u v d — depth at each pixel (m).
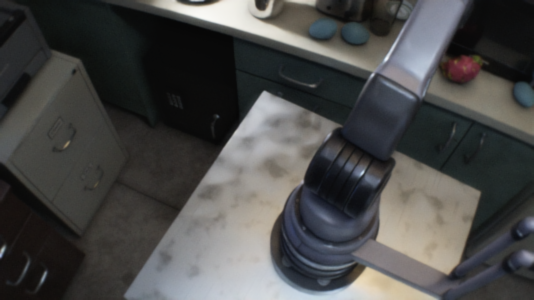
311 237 0.640
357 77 1.171
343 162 0.520
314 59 1.157
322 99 1.321
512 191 1.259
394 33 1.174
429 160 1.334
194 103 1.805
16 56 1.233
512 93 1.066
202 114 1.855
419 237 0.860
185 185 1.933
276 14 1.190
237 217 0.891
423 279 0.625
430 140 1.250
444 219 0.879
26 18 1.214
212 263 0.839
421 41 0.500
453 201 0.900
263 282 0.819
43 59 1.367
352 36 1.108
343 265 0.667
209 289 0.811
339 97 1.277
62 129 1.437
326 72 1.210
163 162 1.994
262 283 0.818
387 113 0.504
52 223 1.827
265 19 1.199
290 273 0.783
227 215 0.893
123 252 1.765
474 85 1.078
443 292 0.612
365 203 0.510
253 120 1.015
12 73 1.243
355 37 1.108
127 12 1.521
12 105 1.305
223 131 1.903
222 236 0.869
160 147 2.036
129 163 1.992
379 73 0.510
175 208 1.880
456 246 0.845
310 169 0.536
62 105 1.392
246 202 0.908
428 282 0.622
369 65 1.109
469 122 1.108
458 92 1.065
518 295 1.614
